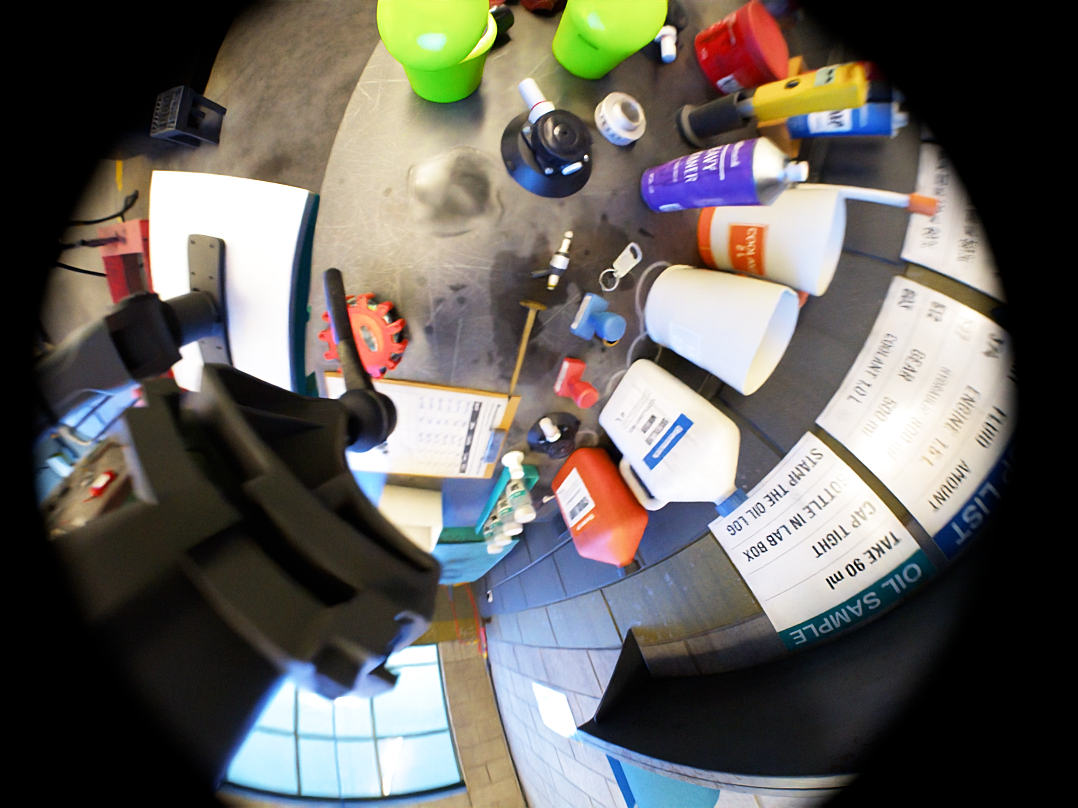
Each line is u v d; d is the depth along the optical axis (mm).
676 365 394
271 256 104
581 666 416
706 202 117
